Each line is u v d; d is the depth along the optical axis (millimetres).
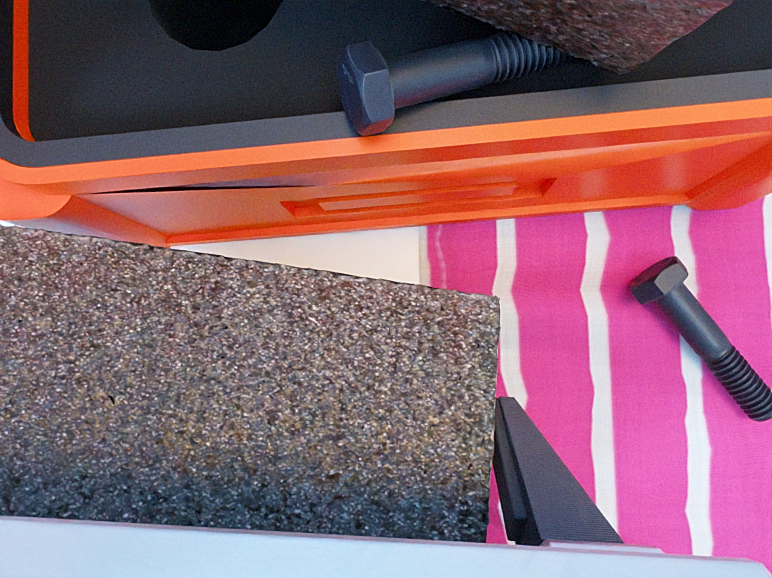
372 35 109
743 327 145
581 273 149
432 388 101
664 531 141
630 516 142
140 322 103
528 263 150
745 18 103
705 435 143
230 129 101
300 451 96
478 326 105
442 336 104
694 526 141
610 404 145
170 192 114
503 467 95
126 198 116
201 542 50
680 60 104
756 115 93
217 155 101
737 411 143
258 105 110
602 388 146
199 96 111
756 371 143
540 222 151
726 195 132
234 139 101
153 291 105
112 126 112
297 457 95
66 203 111
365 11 110
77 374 99
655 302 141
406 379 101
